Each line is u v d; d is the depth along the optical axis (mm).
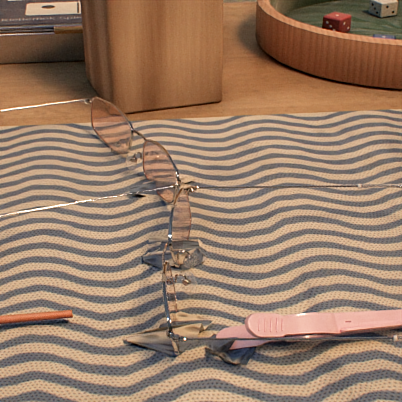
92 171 534
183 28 581
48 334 399
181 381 371
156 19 572
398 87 636
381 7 753
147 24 572
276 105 619
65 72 675
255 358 383
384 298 421
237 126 587
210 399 361
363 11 776
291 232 472
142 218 485
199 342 389
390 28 736
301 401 360
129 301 420
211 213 490
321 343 392
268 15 678
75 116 605
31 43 682
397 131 580
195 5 574
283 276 437
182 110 613
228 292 426
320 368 378
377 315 388
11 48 683
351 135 575
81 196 508
